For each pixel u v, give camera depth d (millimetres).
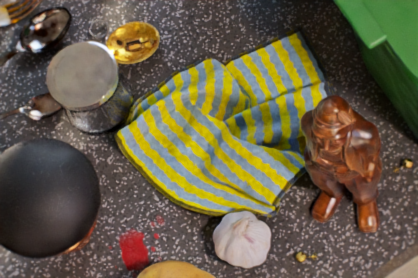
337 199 998
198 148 1044
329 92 1025
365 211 986
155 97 1084
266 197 990
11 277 1039
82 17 1140
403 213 991
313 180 948
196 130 1047
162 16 1122
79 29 1135
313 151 881
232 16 1106
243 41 1093
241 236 965
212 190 1033
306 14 1091
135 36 1111
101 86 1012
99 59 1024
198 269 954
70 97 1013
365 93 1045
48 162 934
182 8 1121
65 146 954
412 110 949
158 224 1032
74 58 1029
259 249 972
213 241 989
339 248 990
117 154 1069
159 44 1110
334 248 991
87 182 939
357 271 978
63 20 1136
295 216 1010
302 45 1076
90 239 1039
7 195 927
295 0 1100
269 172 991
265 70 1070
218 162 1018
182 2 1124
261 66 1072
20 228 923
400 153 1015
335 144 846
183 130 1059
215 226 1021
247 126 1037
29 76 1124
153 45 1098
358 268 979
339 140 842
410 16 835
